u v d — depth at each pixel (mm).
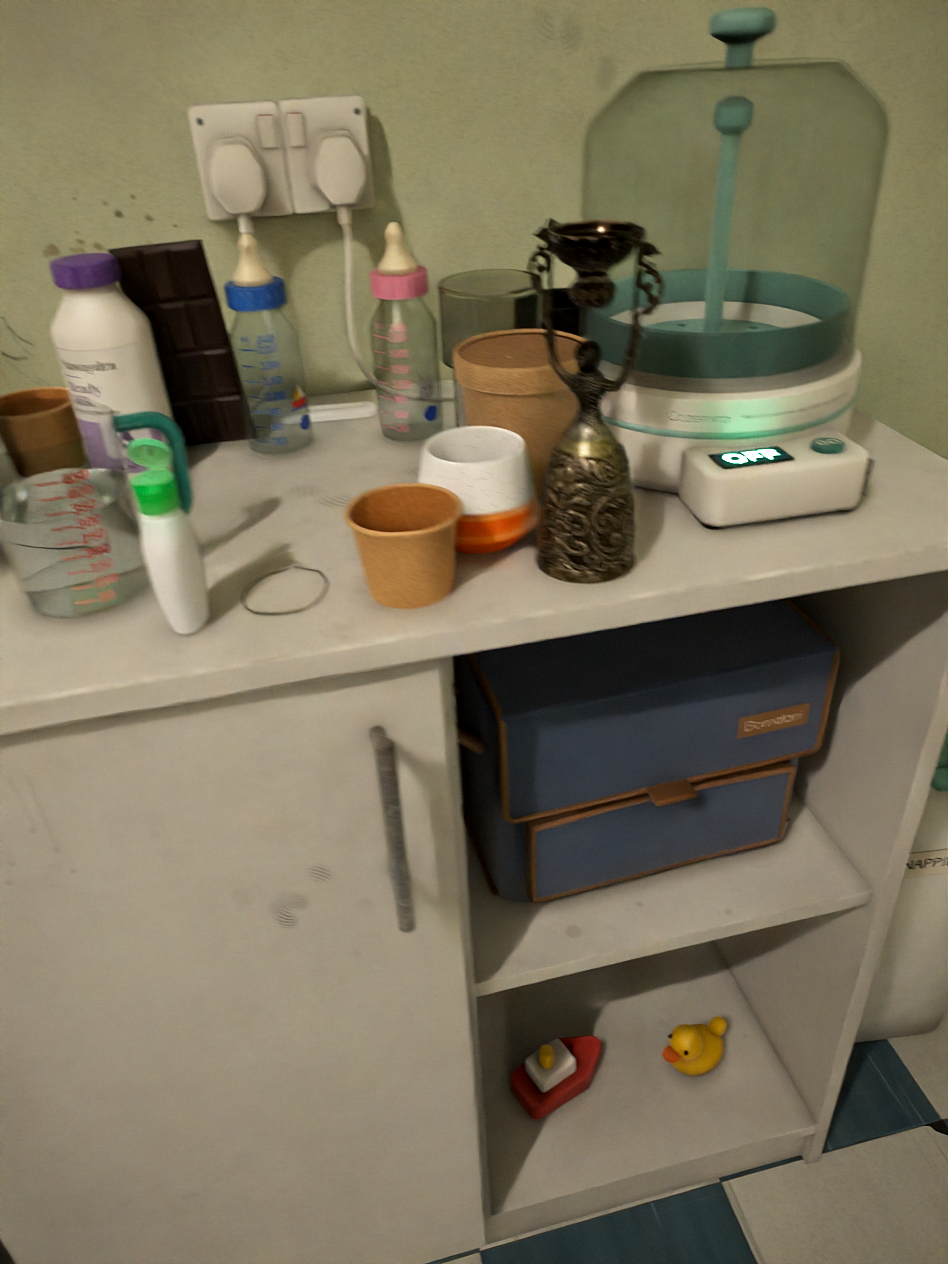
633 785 831
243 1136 807
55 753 557
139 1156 787
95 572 571
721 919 870
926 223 1004
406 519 612
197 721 569
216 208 810
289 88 802
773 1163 1146
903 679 787
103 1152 772
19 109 767
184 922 656
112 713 538
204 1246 884
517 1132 1102
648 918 875
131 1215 829
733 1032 1196
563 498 576
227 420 811
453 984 765
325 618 578
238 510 714
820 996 1030
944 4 892
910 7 886
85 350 693
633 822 858
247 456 804
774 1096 1125
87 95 772
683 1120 1105
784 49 879
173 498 529
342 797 629
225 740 581
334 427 853
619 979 1267
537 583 601
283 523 692
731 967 1265
